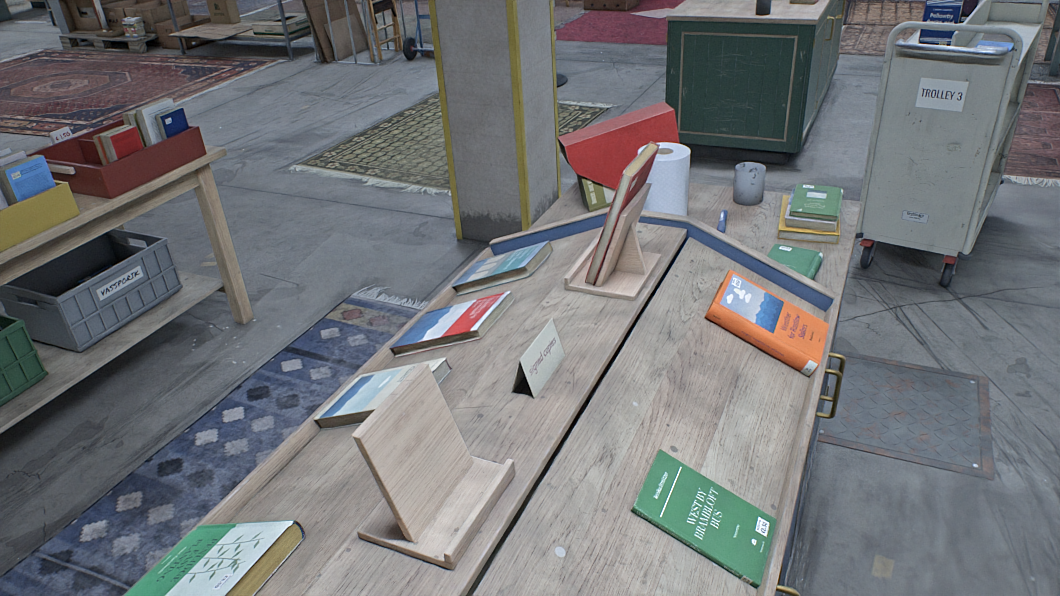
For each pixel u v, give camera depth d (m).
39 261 2.470
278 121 5.789
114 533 2.331
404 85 6.430
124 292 2.958
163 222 4.311
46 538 2.335
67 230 2.466
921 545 2.116
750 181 2.078
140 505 2.425
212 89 6.685
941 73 2.856
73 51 8.401
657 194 1.866
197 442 2.669
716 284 1.530
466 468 1.025
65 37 8.460
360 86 6.487
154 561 2.229
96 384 3.010
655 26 7.715
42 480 2.557
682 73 4.428
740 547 1.055
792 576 2.056
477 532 0.950
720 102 4.419
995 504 2.223
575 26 7.942
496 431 1.109
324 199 4.452
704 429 1.218
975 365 2.777
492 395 1.181
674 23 4.305
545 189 3.806
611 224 1.339
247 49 7.974
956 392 2.652
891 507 2.238
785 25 4.072
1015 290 3.183
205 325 3.338
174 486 2.489
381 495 1.044
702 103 4.465
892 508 2.234
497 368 1.240
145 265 3.017
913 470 2.357
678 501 1.079
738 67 4.281
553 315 1.365
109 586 2.162
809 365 1.385
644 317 1.378
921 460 2.387
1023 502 2.223
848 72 5.972
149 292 3.062
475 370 1.292
